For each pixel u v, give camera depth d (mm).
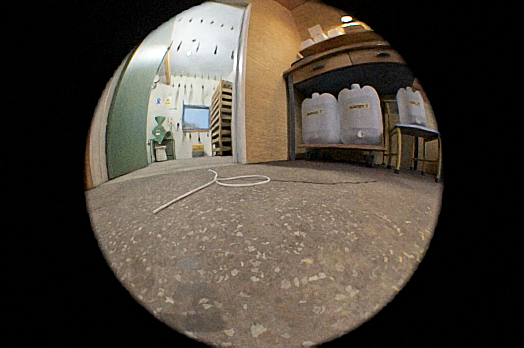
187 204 135
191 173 377
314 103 604
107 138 188
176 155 2787
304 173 337
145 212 95
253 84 595
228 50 1706
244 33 427
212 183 244
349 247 59
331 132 584
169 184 229
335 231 80
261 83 630
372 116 358
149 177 313
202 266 51
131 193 144
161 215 98
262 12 382
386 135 566
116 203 87
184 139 2868
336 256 55
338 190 177
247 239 81
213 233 85
